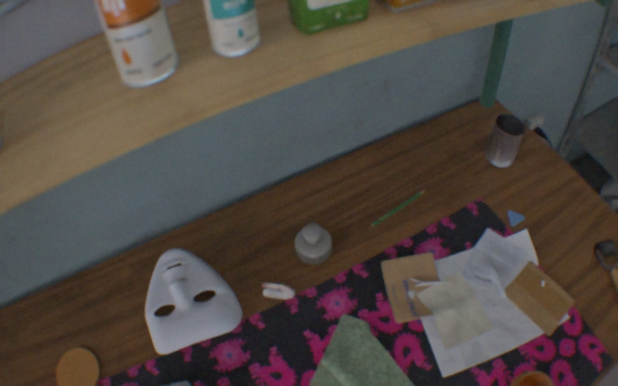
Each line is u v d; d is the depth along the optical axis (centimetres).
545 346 65.7
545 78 122.9
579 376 60.7
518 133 91.1
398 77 91.7
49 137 36.6
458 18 44.7
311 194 92.0
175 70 41.1
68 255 80.5
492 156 93.0
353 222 86.7
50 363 69.4
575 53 122.3
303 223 87.4
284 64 40.0
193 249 85.1
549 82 126.0
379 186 92.1
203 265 76.6
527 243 78.7
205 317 69.3
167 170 79.4
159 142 74.2
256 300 77.2
